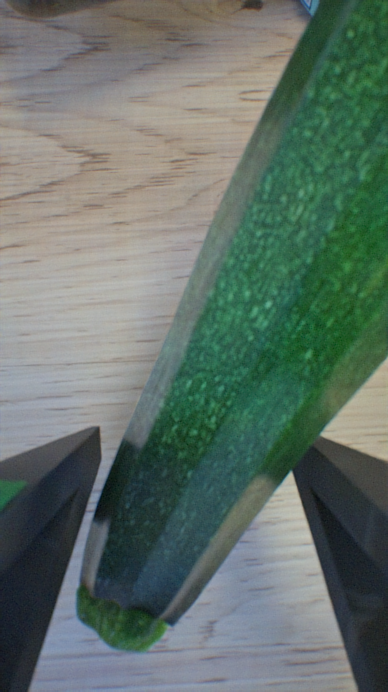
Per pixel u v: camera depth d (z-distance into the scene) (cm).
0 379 21.0
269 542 19.5
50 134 24.1
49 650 18.5
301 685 18.2
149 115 24.4
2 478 10.2
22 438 20.4
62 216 23.0
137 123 24.3
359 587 10.9
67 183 23.4
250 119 24.4
